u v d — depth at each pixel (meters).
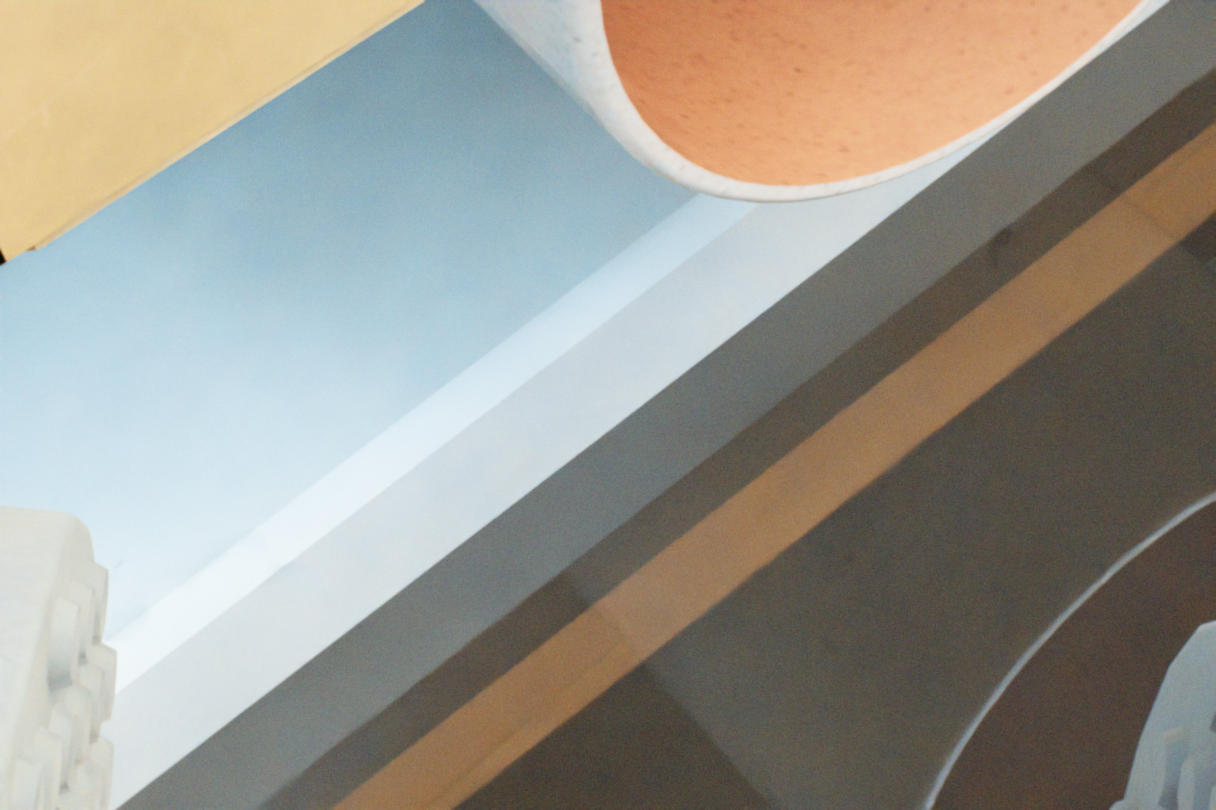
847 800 1.415
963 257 0.355
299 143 0.339
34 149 0.183
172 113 0.187
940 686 1.433
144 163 0.188
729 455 0.352
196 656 0.318
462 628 0.342
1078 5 0.298
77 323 0.333
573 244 0.325
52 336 0.333
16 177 0.183
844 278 0.344
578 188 0.329
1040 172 0.353
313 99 0.341
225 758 0.331
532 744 0.364
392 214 0.332
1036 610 1.441
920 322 0.358
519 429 0.326
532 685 0.357
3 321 0.335
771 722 1.441
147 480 0.322
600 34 0.255
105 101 0.183
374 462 0.319
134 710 0.318
